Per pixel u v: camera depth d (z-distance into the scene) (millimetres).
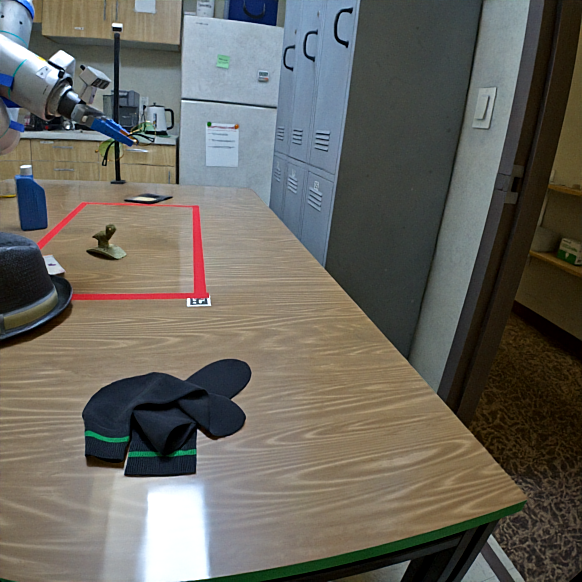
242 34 2255
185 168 2452
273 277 812
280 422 414
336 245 1130
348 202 1091
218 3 2814
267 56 2334
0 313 499
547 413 1519
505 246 981
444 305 1179
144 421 368
